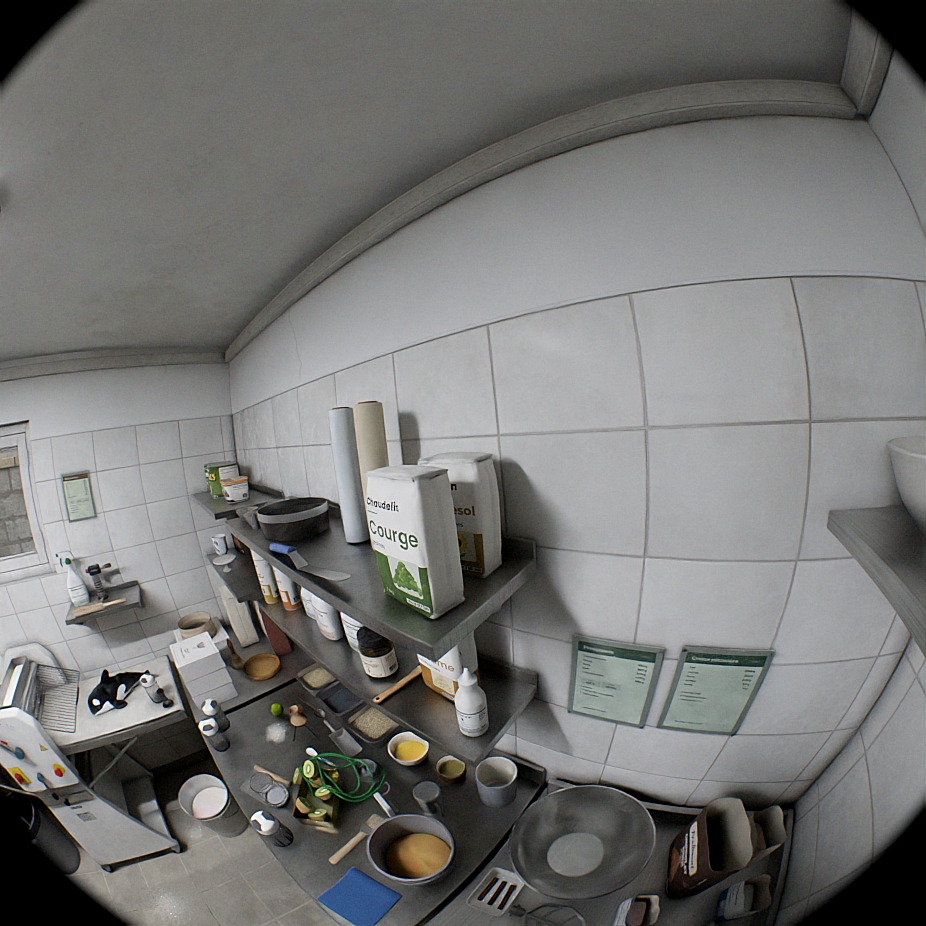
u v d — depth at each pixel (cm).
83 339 75.7
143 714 60.8
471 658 55.8
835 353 24.0
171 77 13.2
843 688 19.5
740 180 26.6
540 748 60.1
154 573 113.7
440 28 20.6
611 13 14.6
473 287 57.4
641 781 43.4
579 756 53.4
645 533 44.3
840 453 25.0
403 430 72.0
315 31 16.9
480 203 53.6
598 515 48.6
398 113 38.4
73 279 42.3
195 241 58.5
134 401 111.6
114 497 101.0
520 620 59.7
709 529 38.2
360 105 34.7
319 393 92.2
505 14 17.9
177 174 34.1
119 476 104.1
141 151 23.4
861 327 20.3
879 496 20.5
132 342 102.2
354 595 46.8
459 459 49.5
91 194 23.7
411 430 70.5
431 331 64.2
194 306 94.7
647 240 38.2
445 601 40.4
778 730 26.4
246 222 59.7
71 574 70.3
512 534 58.6
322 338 89.6
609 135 35.6
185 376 134.6
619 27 16.9
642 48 19.8
